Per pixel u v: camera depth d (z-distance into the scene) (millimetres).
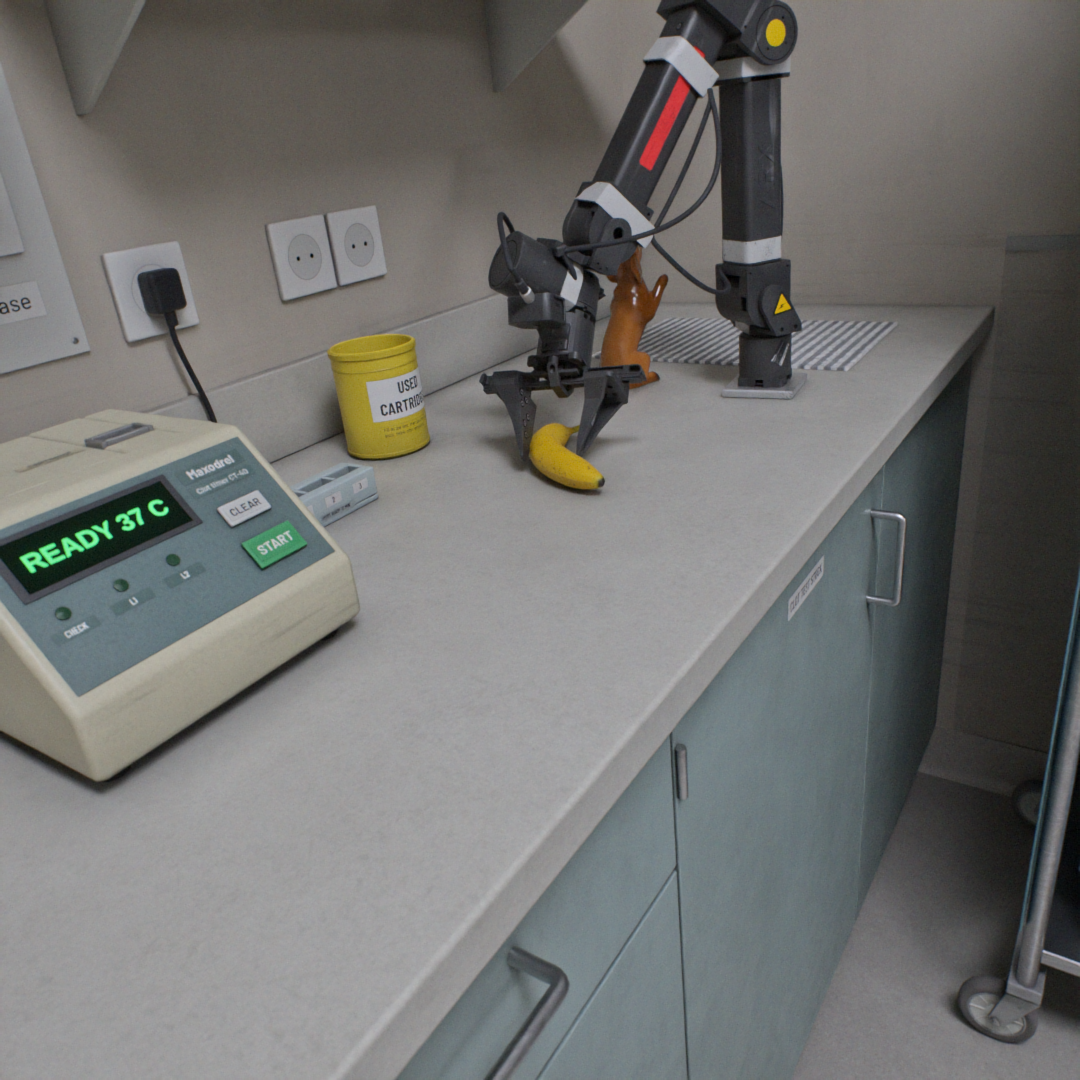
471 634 625
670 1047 721
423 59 1149
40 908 430
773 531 725
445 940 388
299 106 1002
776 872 909
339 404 1000
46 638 485
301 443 1056
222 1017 364
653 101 878
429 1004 379
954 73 1281
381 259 1130
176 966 390
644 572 683
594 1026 588
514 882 422
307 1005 365
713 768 703
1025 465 1438
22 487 550
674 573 676
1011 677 1592
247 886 429
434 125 1184
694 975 743
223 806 484
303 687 585
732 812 760
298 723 548
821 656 925
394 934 394
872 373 1104
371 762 506
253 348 1001
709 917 752
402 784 486
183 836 466
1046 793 1094
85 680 484
